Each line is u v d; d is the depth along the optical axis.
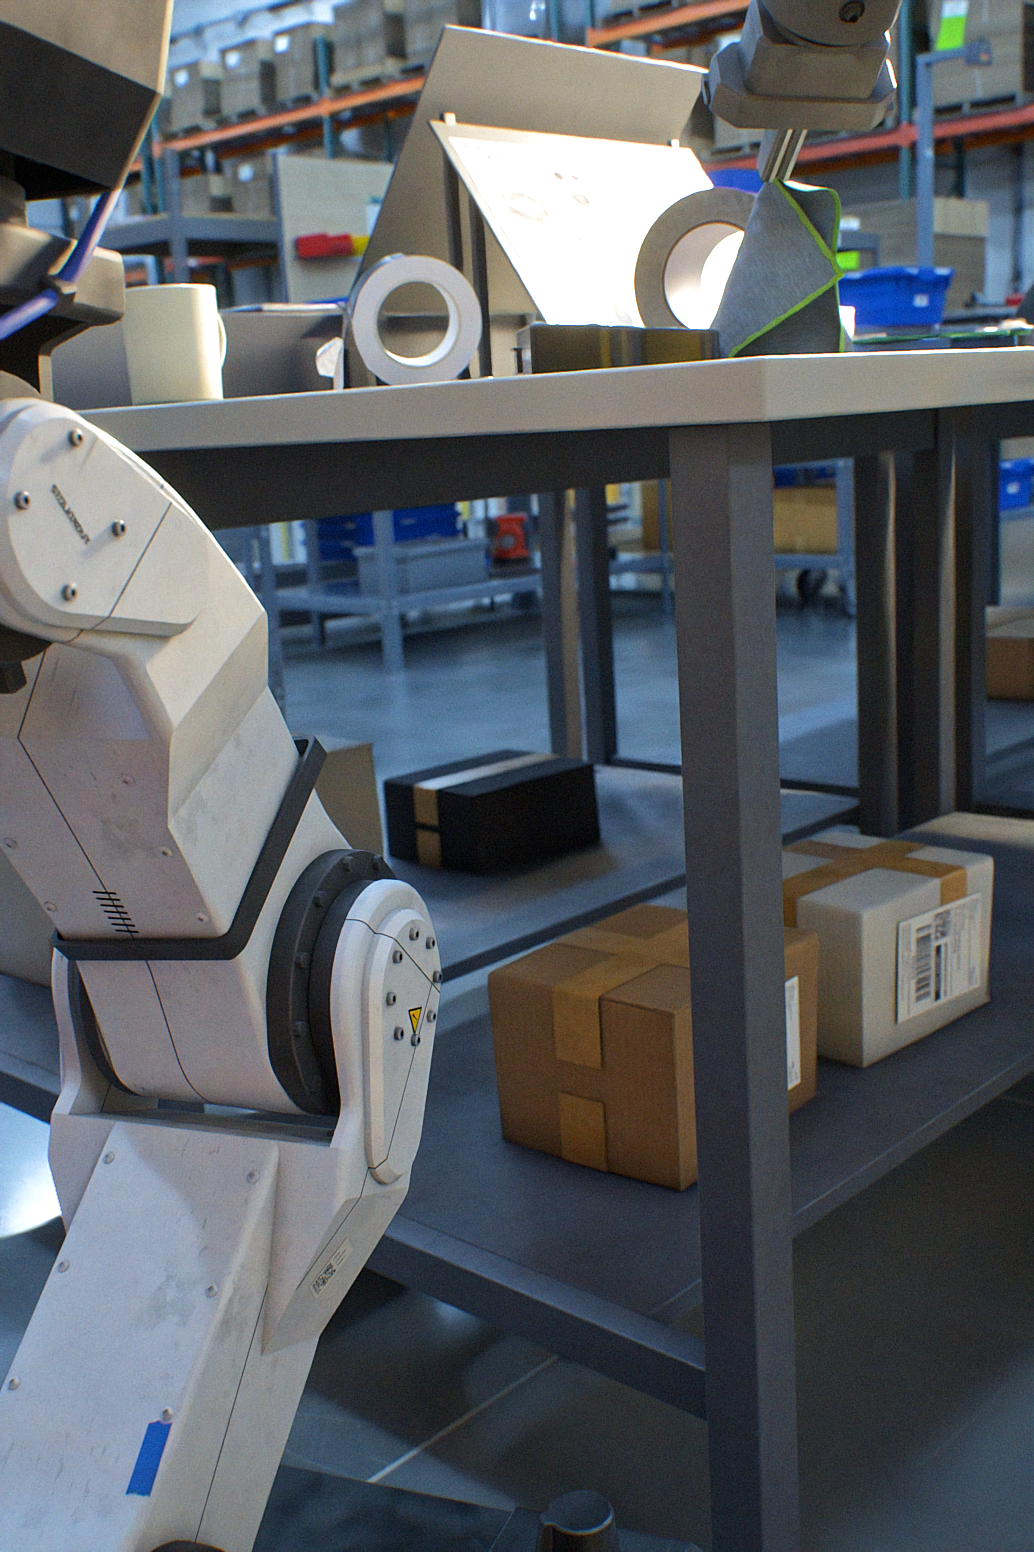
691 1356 1.139
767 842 1.024
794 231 1.151
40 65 0.582
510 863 2.390
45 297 0.623
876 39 1.042
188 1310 0.800
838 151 15.495
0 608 0.601
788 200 1.148
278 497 1.545
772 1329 1.088
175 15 23.699
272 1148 0.844
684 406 0.946
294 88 20.366
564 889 2.261
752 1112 1.043
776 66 1.044
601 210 1.853
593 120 1.936
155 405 1.287
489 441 1.741
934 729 2.504
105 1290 0.820
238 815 0.799
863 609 2.547
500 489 1.761
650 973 1.432
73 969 0.886
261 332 1.821
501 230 1.714
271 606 4.105
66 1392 0.791
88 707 0.723
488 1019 1.794
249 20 22.687
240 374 1.807
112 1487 0.754
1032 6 14.351
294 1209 0.837
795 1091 1.513
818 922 1.603
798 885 1.658
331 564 6.666
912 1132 1.460
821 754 3.006
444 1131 1.520
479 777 2.430
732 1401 1.100
